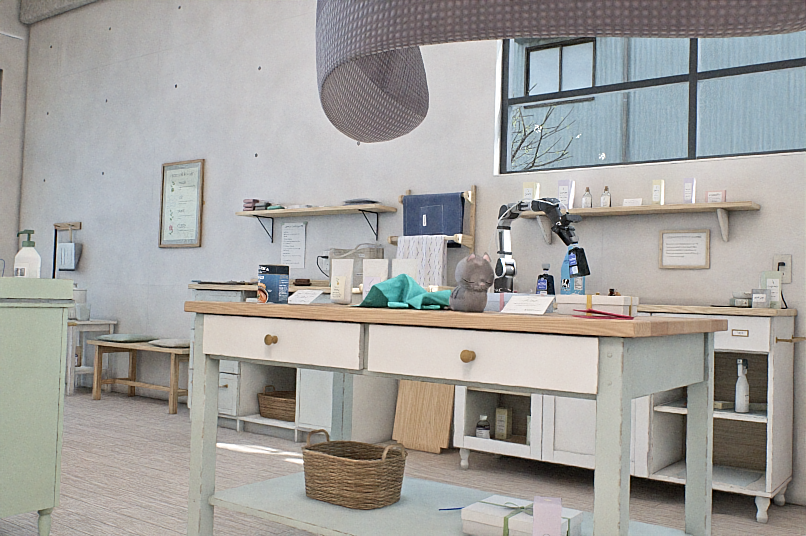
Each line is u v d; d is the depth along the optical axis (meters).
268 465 3.711
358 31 0.247
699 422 2.047
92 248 6.410
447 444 4.092
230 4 5.545
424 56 4.516
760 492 2.960
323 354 1.992
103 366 6.237
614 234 3.790
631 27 0.210
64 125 6.756
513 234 4.116
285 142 5.150
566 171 3.957
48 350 2.423
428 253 4.201
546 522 1.737
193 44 5.767
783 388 3.112
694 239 3.558
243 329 2.172
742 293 3.221
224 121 5.519
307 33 5.081
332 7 0.267
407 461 3.899
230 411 4.598
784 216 3.346
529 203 3.623
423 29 0.230
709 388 2.047
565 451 3.416
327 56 0.268
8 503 2.322
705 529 2.026
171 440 4.247
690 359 1.949
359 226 4.740
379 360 1.885
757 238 3.406
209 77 5.640
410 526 2.044
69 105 6.725
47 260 6.809
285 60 5.188
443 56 4.437
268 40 5.295
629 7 0.208
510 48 4.273
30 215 7.016
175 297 5.744
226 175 5.478
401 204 4.479
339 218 4.838
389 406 4.455
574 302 1.990
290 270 5.065
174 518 2.803
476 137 4.281
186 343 5.228
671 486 3.532
